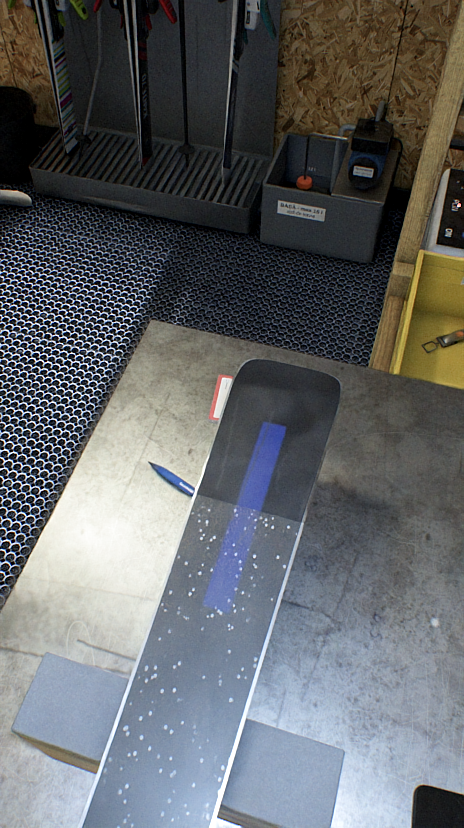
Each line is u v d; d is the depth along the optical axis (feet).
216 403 2.657
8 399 6.422
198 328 6.952
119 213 8.055
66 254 7.657
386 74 6.887
